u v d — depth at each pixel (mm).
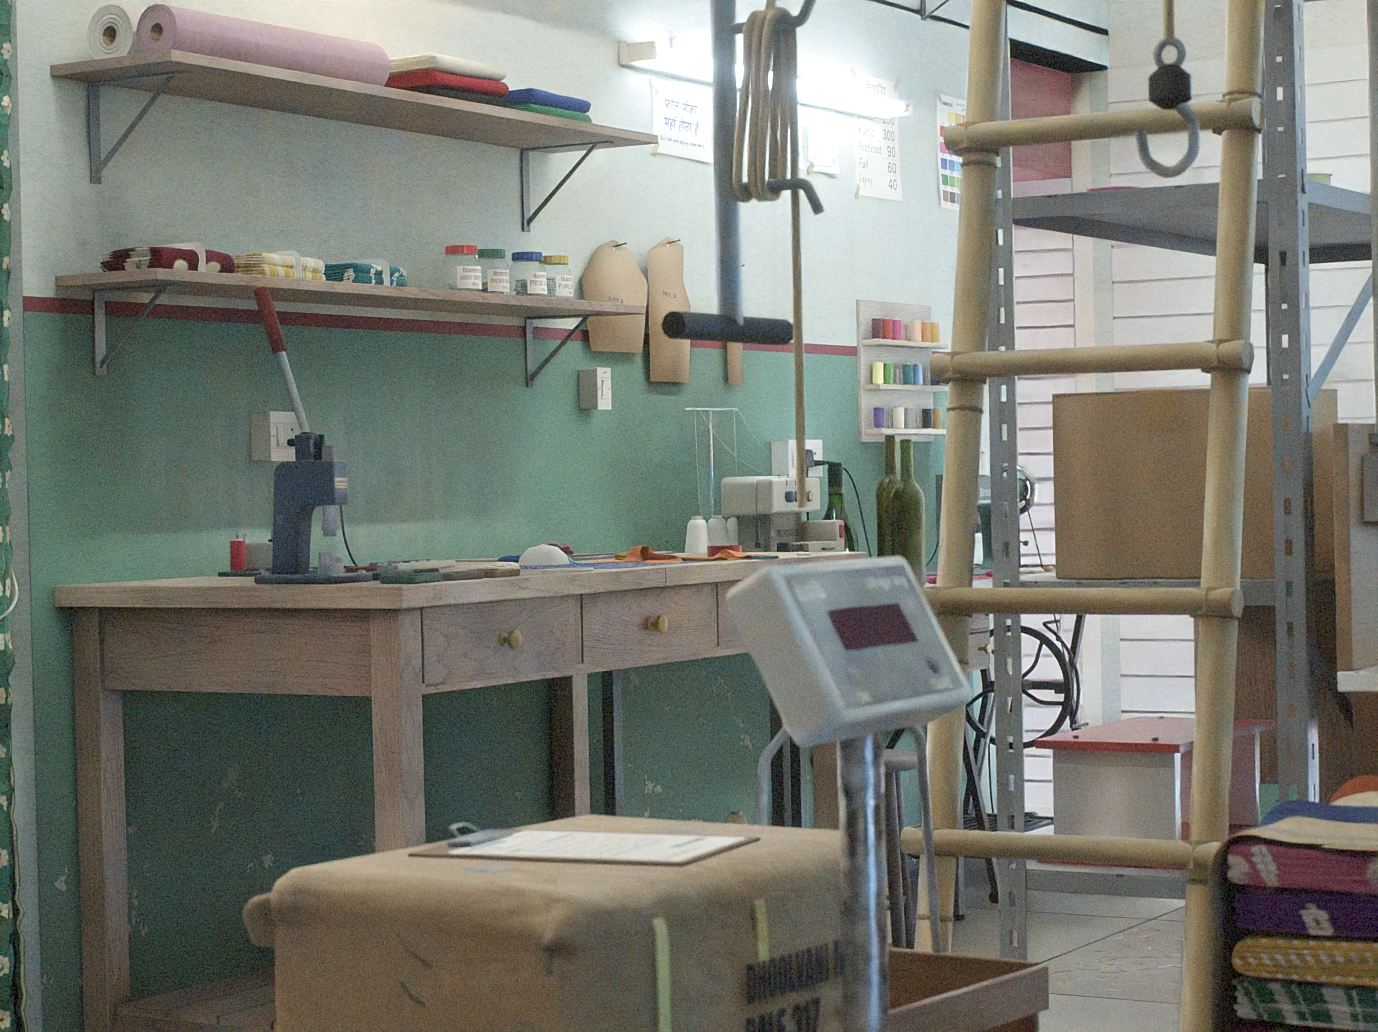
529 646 4524
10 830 4456
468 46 5548
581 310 5512
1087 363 3349
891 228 7118
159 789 4752
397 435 5335
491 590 4376
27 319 4497
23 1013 4469
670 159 6200
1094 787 3651
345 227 5206
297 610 4335
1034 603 3334
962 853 3337
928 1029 2684
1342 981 2417
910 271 7207
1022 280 8505
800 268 2810
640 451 6079
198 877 4835
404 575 4344
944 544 3435
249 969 4947
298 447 4389
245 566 4807
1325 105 8007
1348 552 3390
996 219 3613
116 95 4680
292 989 2279
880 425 6950
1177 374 8258
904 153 7186
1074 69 8319
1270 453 3501
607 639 4723
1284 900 2454
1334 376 8014
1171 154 8250
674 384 6204
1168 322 8268
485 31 5598
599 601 4703
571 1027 2119
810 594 2083
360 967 2233
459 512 5505
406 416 5360
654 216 6140
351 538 5211
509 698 5644
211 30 4544
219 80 4637
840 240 6881
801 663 2038
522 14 5711
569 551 5605
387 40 5322
